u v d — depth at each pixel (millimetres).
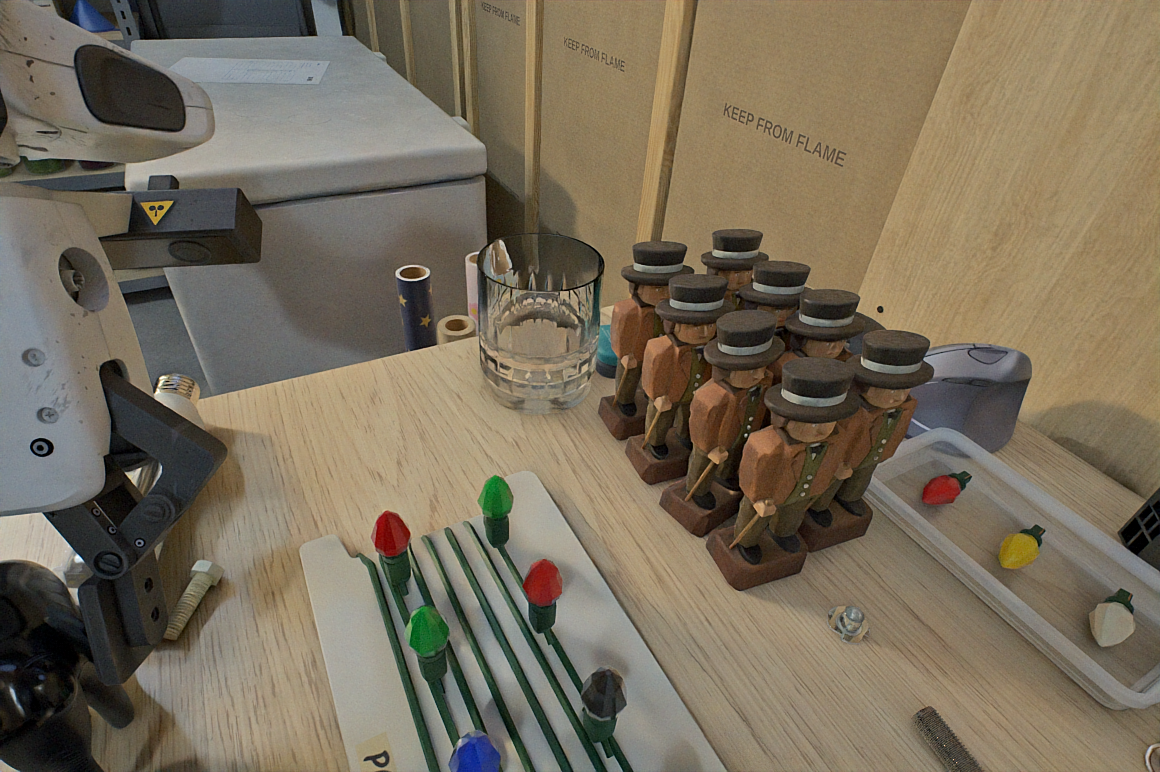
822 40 594
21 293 184
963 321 518
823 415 273
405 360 493
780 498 310
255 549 348
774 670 311
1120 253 412
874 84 559
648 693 288
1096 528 370
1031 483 428
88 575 297
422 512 375
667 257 364
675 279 342
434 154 984
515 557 342
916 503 407
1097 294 429
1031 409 488
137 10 2011
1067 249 438
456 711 276
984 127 466
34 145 225
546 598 277
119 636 220
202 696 285
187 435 214
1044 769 283
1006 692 310
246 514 366
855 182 602
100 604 211
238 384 1050
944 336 536
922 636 331
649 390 367
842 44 577
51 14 190
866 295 595
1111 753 290
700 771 263
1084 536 393
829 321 331
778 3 627
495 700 278
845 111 592
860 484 361
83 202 261
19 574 242
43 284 188
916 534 386
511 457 416
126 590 219
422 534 363
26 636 214
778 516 341
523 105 1196
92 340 202
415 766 258
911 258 544
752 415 335
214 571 323
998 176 466
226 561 341
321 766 265
